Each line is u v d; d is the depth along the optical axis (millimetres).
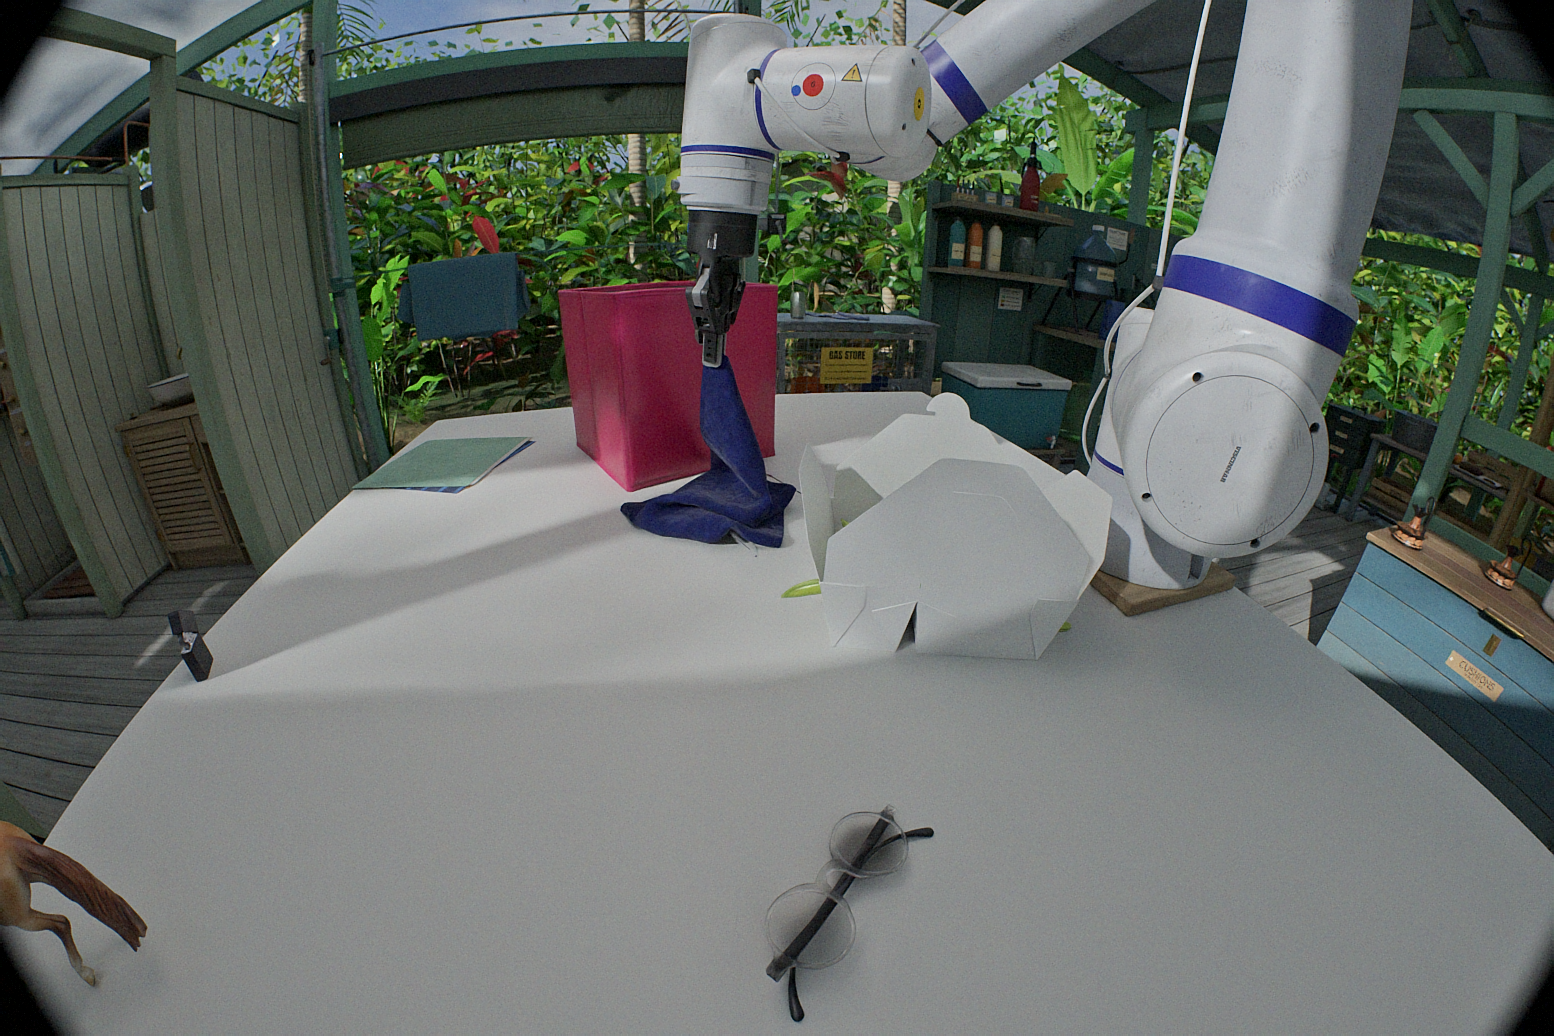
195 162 1021
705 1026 200
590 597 525
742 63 403
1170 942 217
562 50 1771
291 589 500
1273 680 397
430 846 269
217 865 213
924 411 1195
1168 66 1928
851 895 266
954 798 325
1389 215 2108
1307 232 240
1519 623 711
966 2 1959
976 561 397
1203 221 310
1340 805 266
